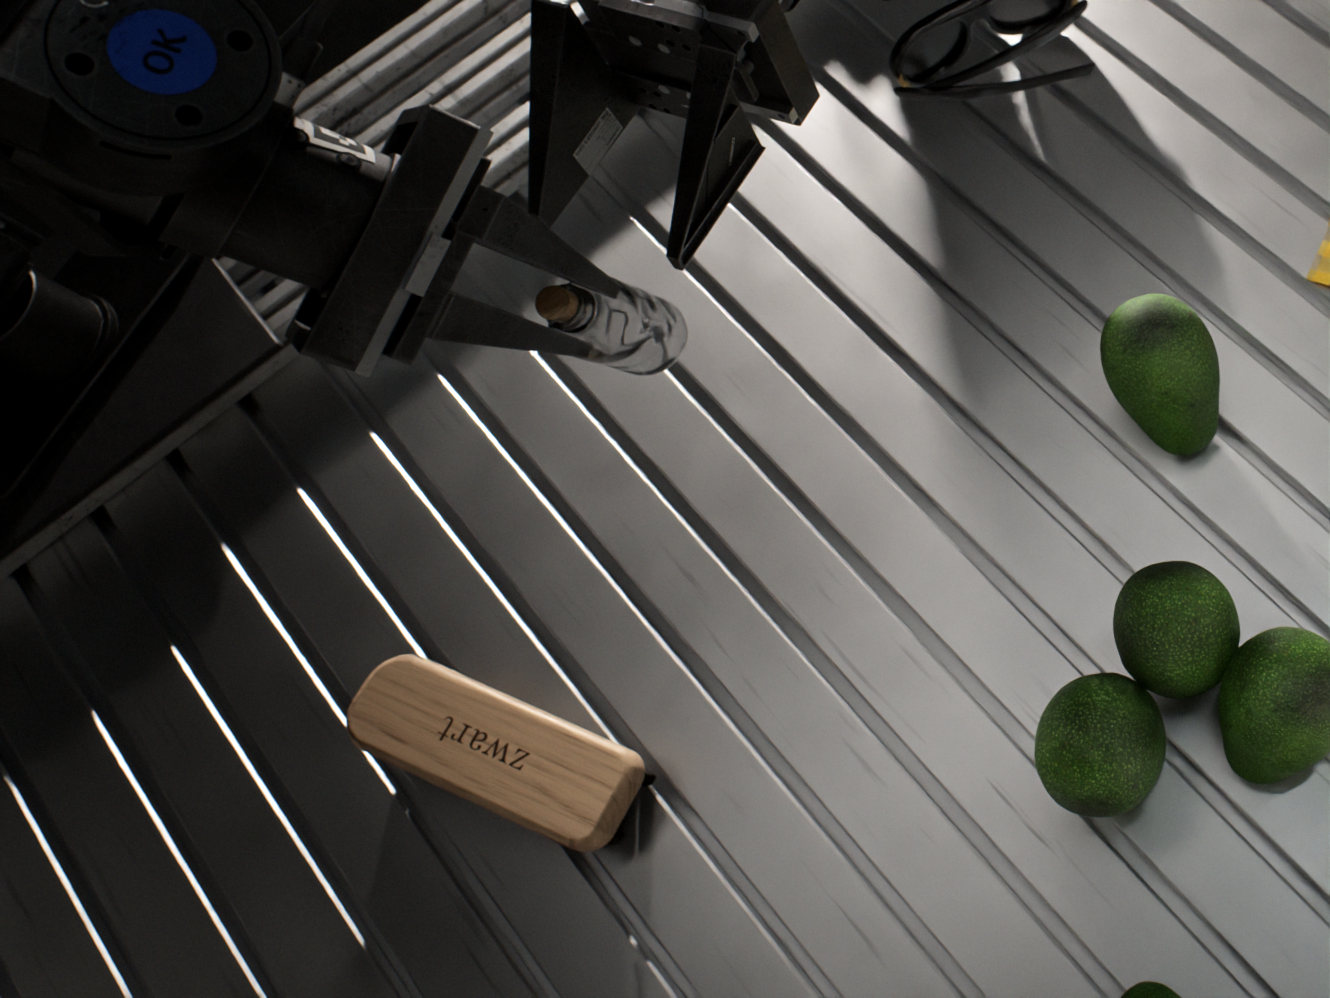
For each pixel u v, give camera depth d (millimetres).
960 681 767
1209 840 708
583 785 702
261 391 870
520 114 918
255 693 780
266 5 1971
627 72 637
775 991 691
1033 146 913
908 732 744
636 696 764
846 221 897
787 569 791
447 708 725
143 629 803
